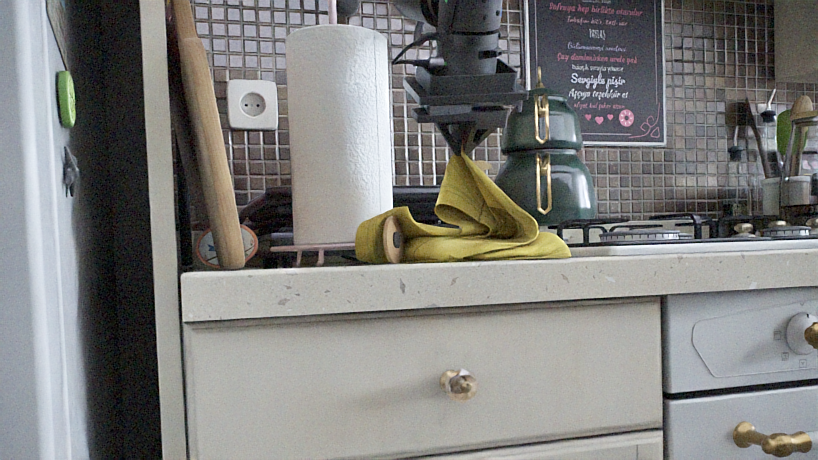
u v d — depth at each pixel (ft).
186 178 3.789
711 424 2.583
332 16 2.610
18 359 1.447
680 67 4.776
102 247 2.942
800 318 2.650
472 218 2.449
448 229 2.568
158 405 3.919
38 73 1.536
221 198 2.006
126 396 3.871
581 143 3.743
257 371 2.113
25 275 1.445
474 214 2.410
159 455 3.930
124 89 3.815
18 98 1.431
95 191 2.748
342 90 2.478
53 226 1.677
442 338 2.273
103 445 2.542
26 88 1.439
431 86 2.224
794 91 5.051
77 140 2.205
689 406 2.553
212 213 2.223
